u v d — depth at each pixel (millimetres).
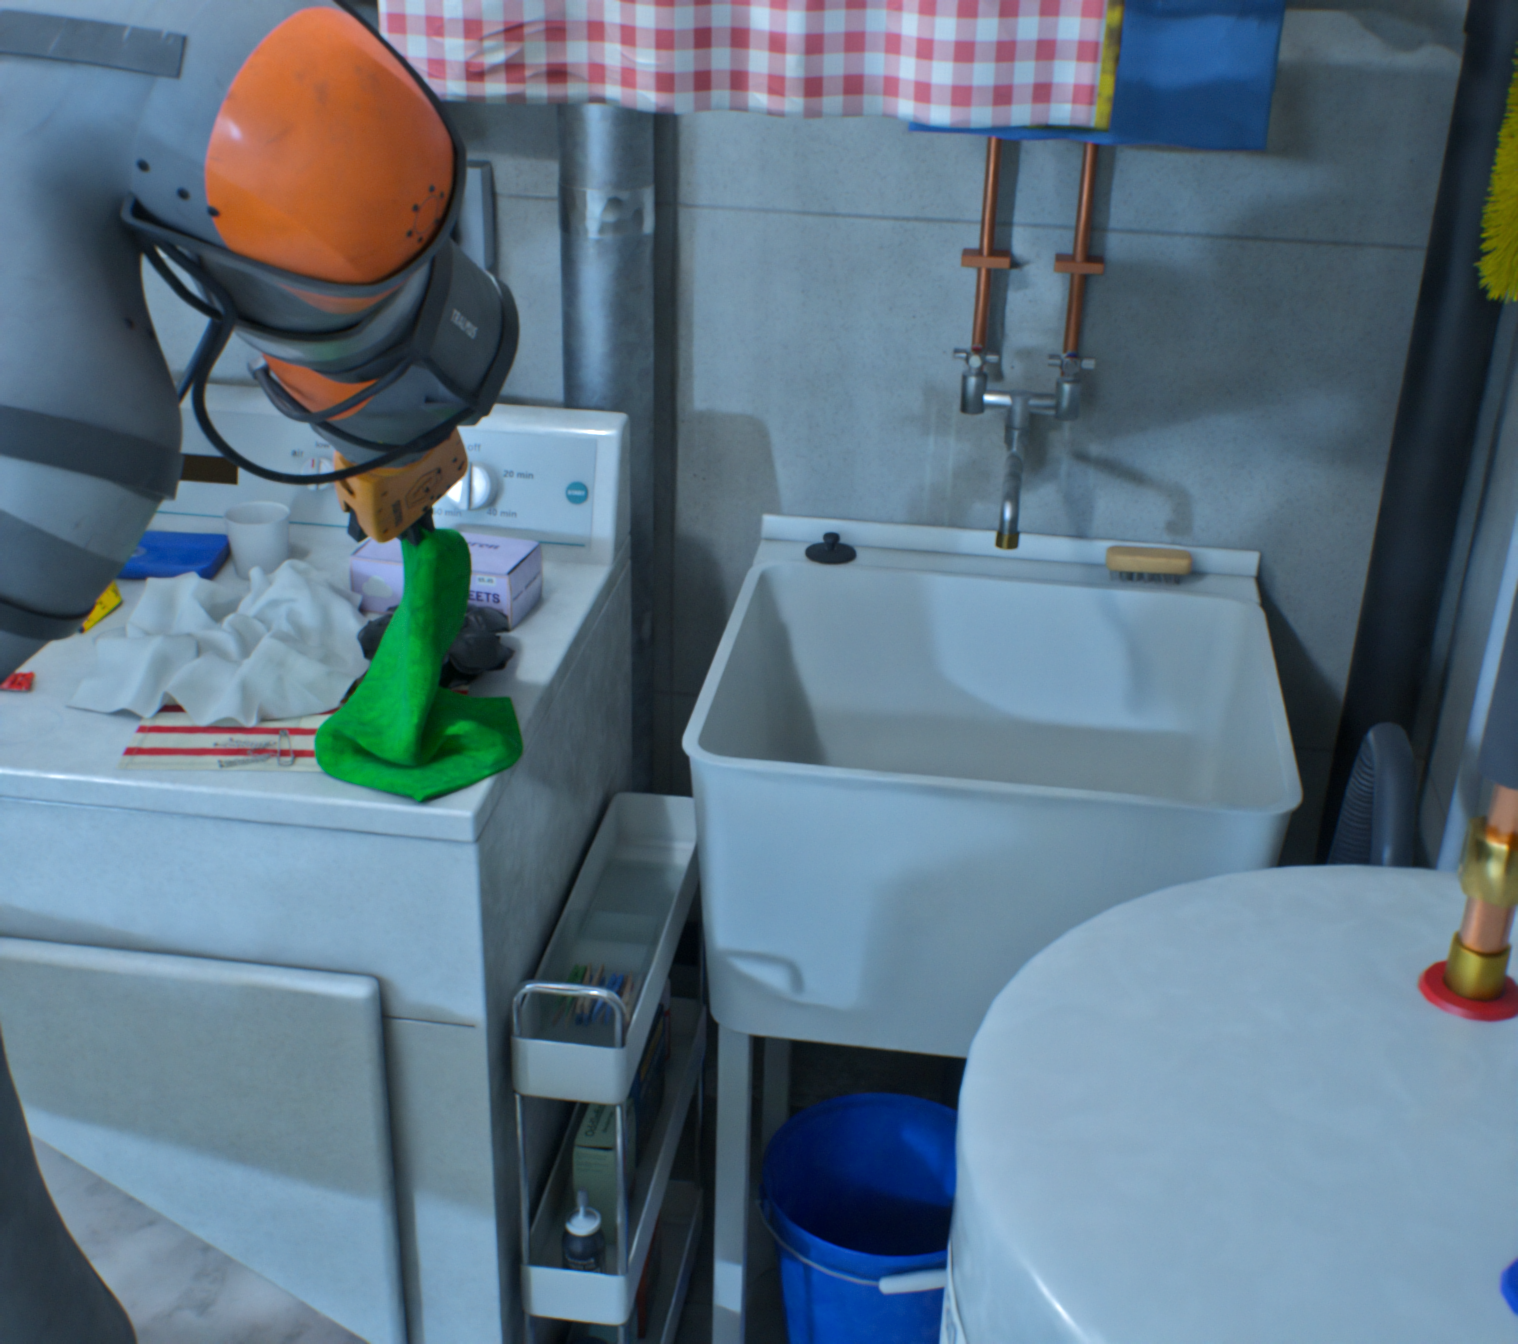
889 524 2260
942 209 2114
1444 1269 740
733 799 1820
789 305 2187
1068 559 2244
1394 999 897
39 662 1811
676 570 2356
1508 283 1808
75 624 929
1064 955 933
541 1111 1943
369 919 1651
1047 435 2213
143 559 2025
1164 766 2258
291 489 2083
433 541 1600
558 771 1880
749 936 1901
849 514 2291
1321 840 2339
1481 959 880
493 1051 1720
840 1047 2646
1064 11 1090
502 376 1280
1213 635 2187
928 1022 1924
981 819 1791
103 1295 1103
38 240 870
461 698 1747
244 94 856
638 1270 1915
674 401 2258
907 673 2257
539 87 1151
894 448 2246
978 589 2205
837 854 1835
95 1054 1725
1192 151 2050
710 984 1966
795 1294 2181
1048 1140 804
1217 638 2187
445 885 1624
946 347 2183
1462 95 1933
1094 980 908
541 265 2207
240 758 1653
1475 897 868
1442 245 1992
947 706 2266
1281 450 2182
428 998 1681
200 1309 1160
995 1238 768
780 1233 2159
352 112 870
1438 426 2061
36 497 867
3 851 1674
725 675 1985
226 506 2095
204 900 1667
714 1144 2625
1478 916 876
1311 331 2117
